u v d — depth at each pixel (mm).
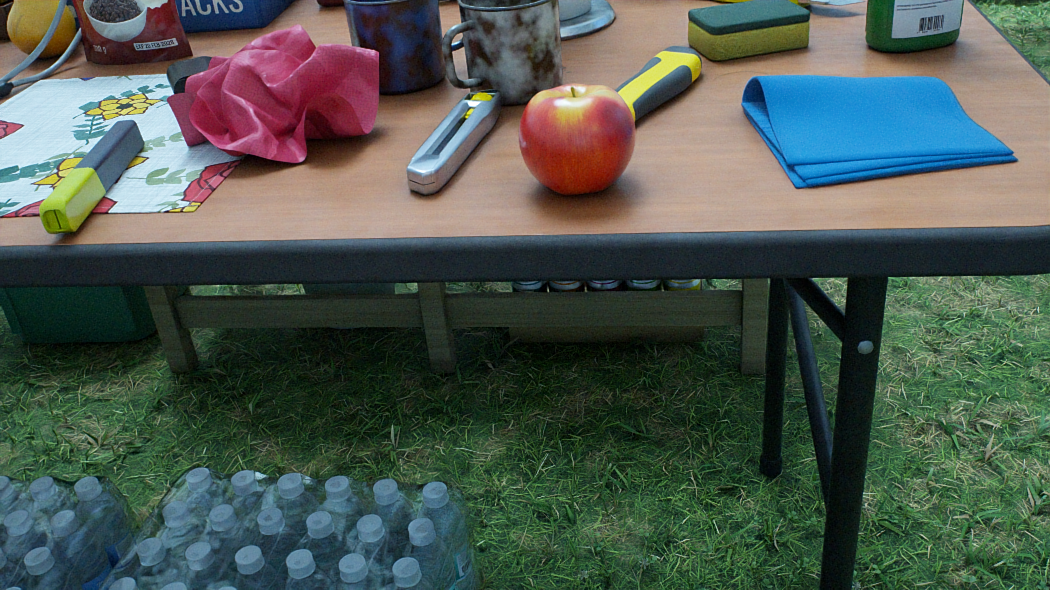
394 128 797
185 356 1850
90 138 838
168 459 1625
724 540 1381
